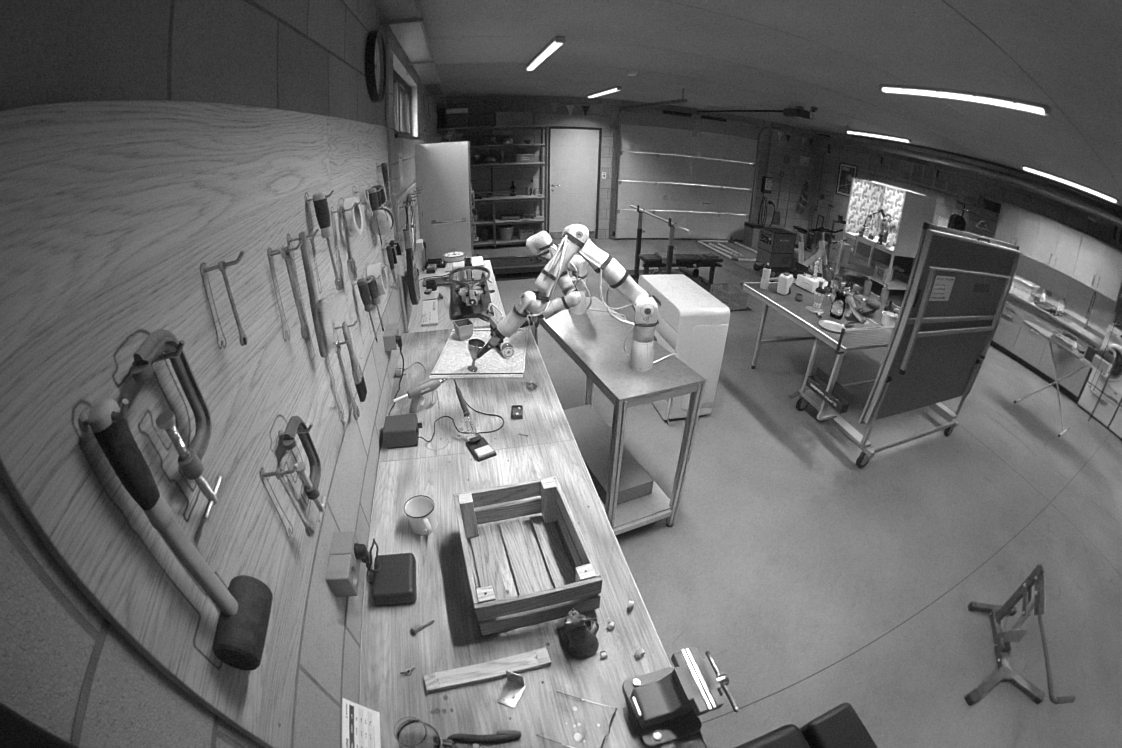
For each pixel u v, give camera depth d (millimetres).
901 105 3121
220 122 424
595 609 1007
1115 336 2851
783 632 1762
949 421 3042
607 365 2016
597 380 1940
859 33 1644
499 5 1940
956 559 1979
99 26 151
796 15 1655
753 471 2795
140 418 295
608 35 2652
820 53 2254
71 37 121
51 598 138
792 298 3574
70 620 150
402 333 2352
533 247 2020
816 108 4752
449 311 2785
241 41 447
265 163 595
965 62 1419
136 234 286
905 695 1345
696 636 1784
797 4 1499
